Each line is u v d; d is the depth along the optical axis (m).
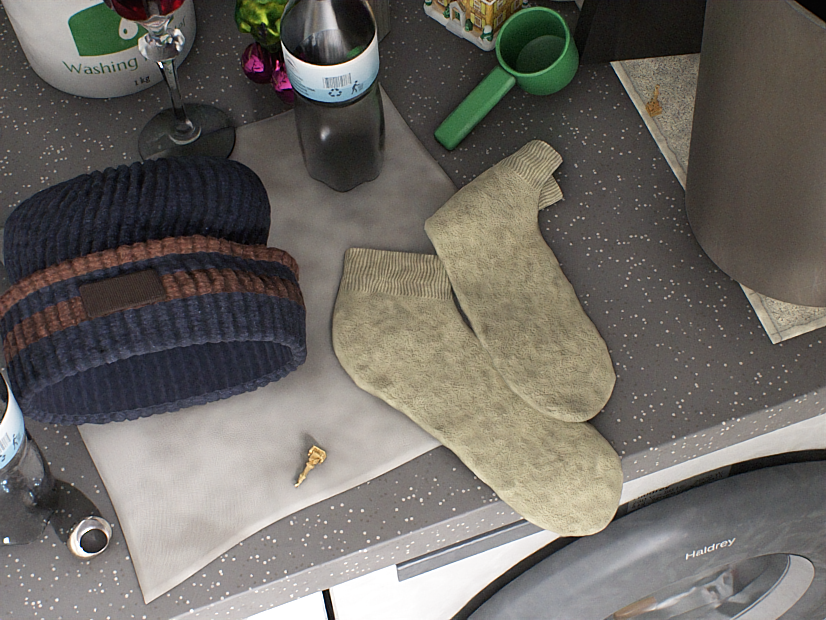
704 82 0.911
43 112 1.120
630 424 0.964
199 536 0.933
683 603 1.523
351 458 0.957
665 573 1.226
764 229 0.930
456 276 1.015
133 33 1.074
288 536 0.932
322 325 1.011
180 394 0.979
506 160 1.054
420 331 0.997
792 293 0.984
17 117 1.118
